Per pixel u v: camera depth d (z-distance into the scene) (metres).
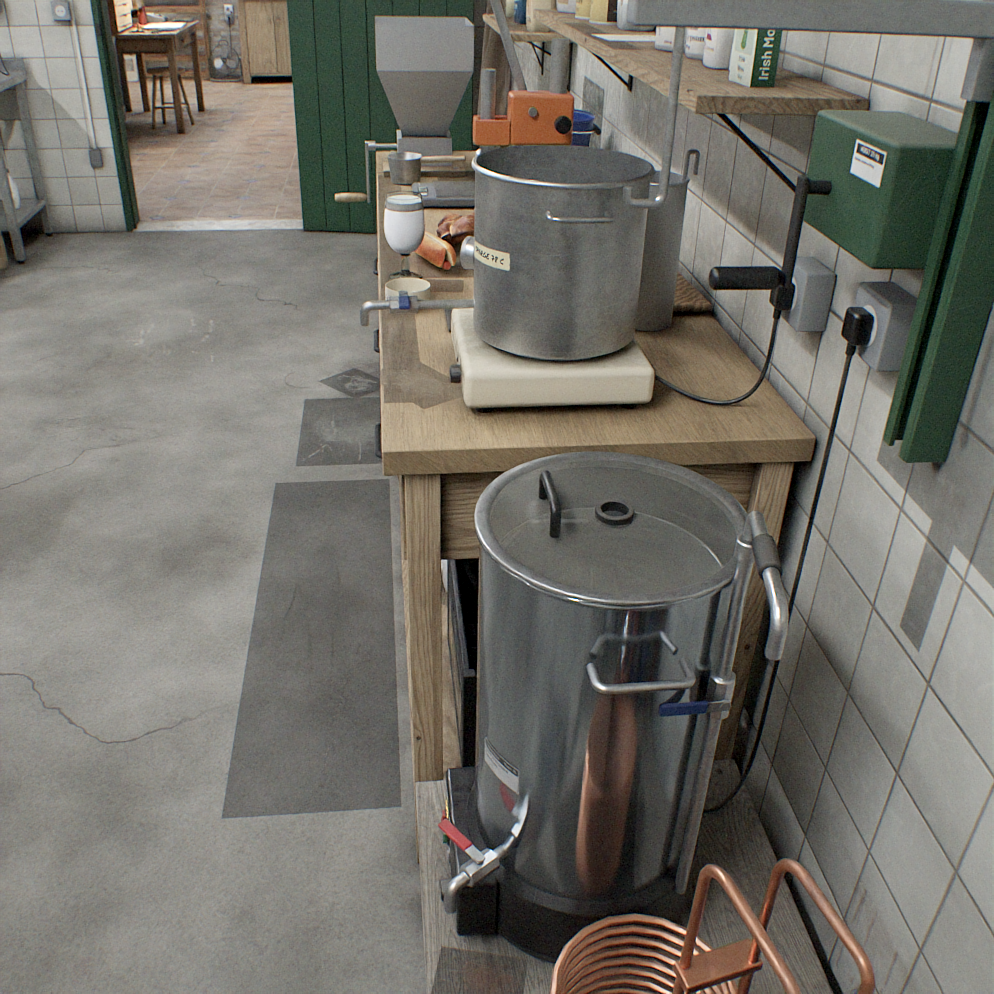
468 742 1.724
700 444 1.353
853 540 1.291
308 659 2.254
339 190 5.166
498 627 1.065
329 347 3.880
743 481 1.433
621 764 1.079
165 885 1.714
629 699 1.027
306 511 2.812
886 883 1.226
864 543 1.260
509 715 1.106
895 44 1.125
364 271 4.722
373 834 1.827
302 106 4.958
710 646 1.040
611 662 1.000
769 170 1.518
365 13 4.692
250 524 2.745
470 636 1.994
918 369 1.058
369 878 1.741
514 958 1.290
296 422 3.301
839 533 1.331
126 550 2.617
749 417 1.419
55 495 2.853
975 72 0.863
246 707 2.111
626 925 1.105
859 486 1.268
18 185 5.049
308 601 2.445
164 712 2.090
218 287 4.476
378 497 2.890
